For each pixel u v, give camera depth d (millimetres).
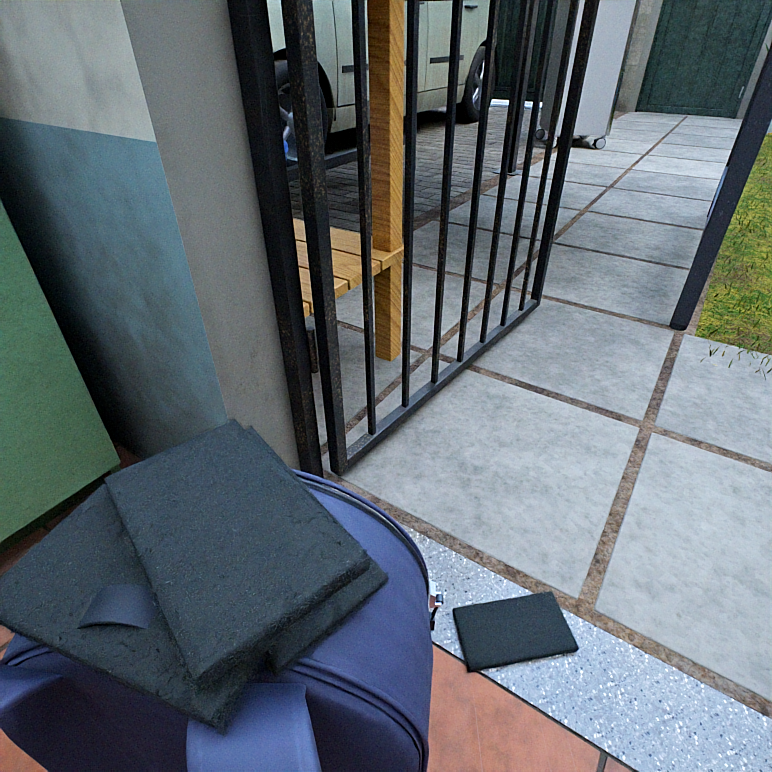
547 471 964
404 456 1000
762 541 832
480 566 798
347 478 951
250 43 516
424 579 436
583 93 3295
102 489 311
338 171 2995
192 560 240
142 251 611
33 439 735
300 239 1179
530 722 619
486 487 931
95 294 746
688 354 1306
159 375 764
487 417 1098
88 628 235
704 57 4524
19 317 667
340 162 2338
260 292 682
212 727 202
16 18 519
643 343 1352
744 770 578
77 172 603
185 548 248
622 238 2022
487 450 1013
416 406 1066
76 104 536
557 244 1977
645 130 4118
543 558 807
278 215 623
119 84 482
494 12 787
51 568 266
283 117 2632
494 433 1055
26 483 747
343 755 317
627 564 797
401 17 881
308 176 607
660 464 979
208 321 622
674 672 666
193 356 673
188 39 488
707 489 925
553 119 1112
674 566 794
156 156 505
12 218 775
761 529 851
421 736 332
